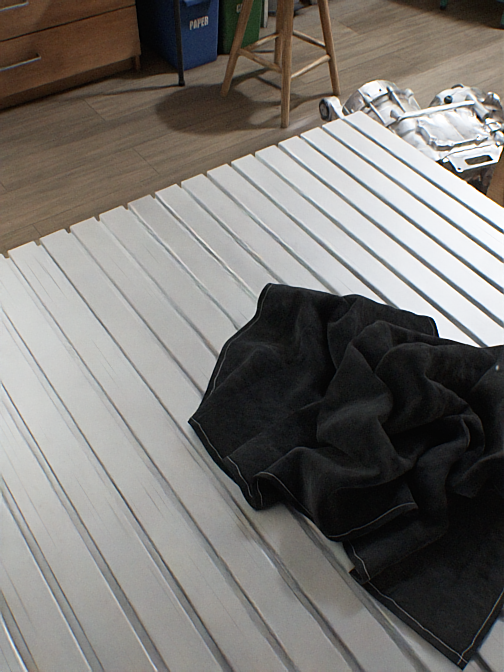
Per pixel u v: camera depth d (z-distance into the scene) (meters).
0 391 0.813
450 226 1.006
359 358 0.756
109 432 0.764
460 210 1.031
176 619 0.633
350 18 3.055
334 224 1.023
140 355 0.837
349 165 1.101
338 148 1.132
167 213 1.015
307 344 0.816
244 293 0.910
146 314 0.882
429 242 0.982
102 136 2.419
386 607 0.642
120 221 1.002
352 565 0.669
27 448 0.749
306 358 0.816
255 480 0.707
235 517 0.700
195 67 2.748
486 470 0.679
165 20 2.615
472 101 2.125
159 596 0.647
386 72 2.746
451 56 2.841
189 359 0.835
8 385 0.805
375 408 0.708
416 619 0.633
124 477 0.728
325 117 2.306
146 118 2.499
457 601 0.644
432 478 0.683
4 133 2.422
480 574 0.661
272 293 0.861
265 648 0.618
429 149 1.984
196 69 2.737
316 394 0.786
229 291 0.912
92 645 0.617
